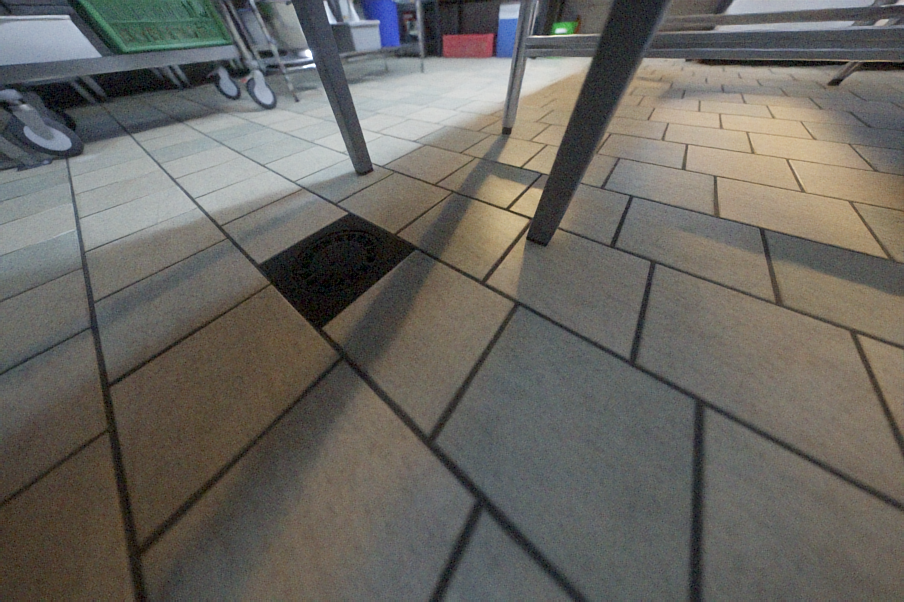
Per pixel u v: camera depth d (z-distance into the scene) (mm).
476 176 528
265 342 268
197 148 762
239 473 189
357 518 168
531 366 235
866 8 794
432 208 449
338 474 185
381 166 596
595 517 163
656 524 159
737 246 337
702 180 468
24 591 152
